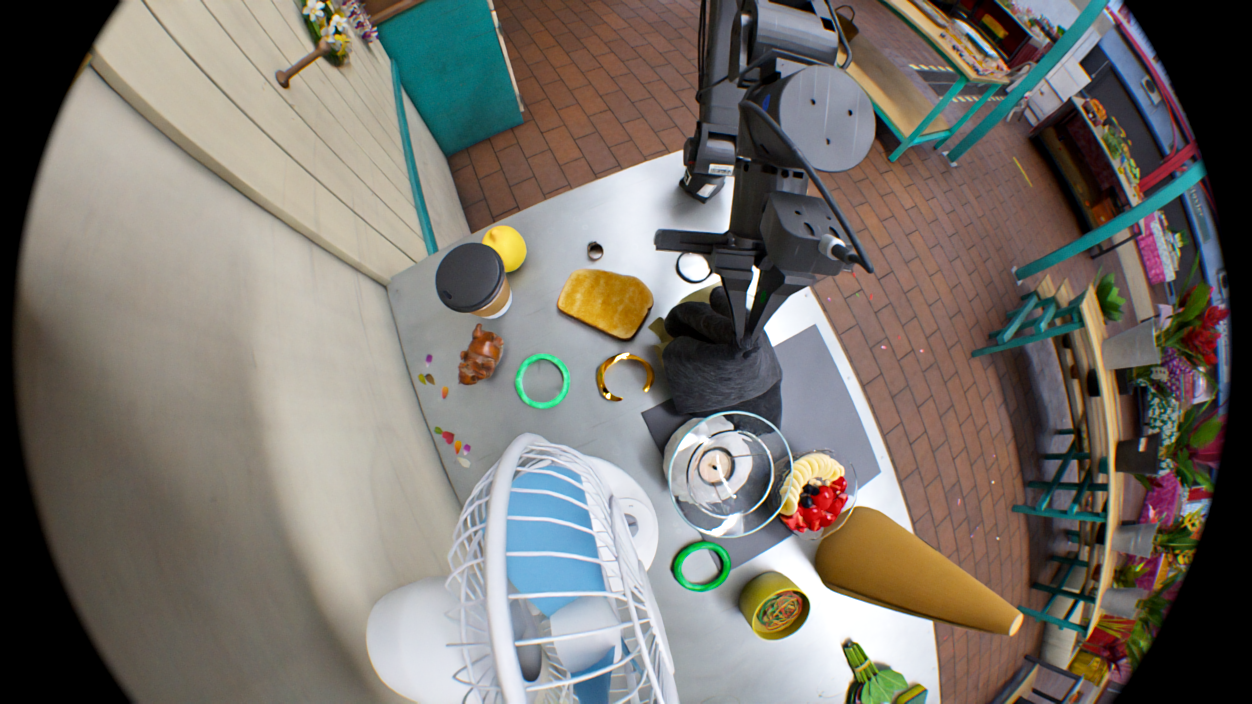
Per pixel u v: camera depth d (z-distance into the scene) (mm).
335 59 450
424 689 127
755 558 432
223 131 167
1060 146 1647
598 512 417
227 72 154
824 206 190
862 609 406
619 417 471
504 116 1508
